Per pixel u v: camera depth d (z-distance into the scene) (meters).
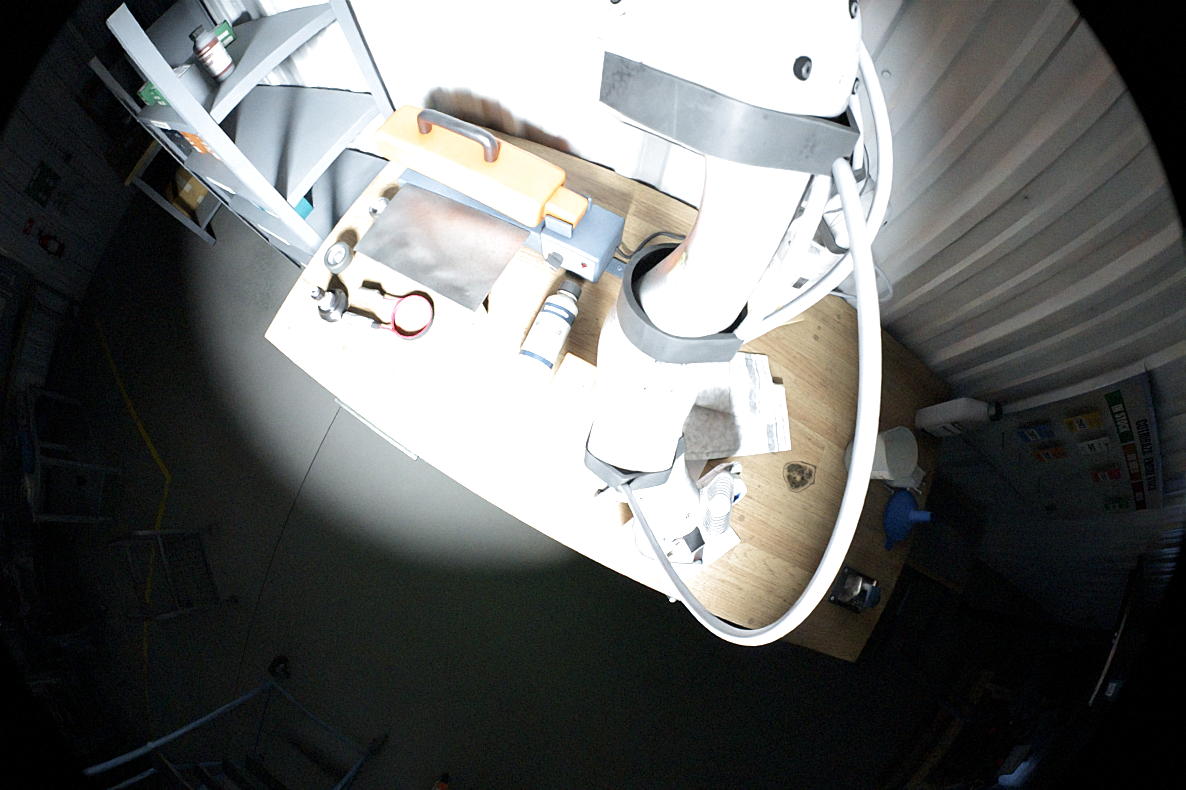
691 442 0.604
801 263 0.482
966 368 0.577
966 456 0.809
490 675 1.306
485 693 1.286
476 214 0.630
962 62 0.172
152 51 0.169
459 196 0.640
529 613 1.370
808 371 0.640
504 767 1.189
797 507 0.591
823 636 0.537
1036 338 0.365
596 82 0.105
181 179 1.461
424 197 0.641
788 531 0.583
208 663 1.200
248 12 0.478
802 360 0.645
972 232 0.355
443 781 1.075
